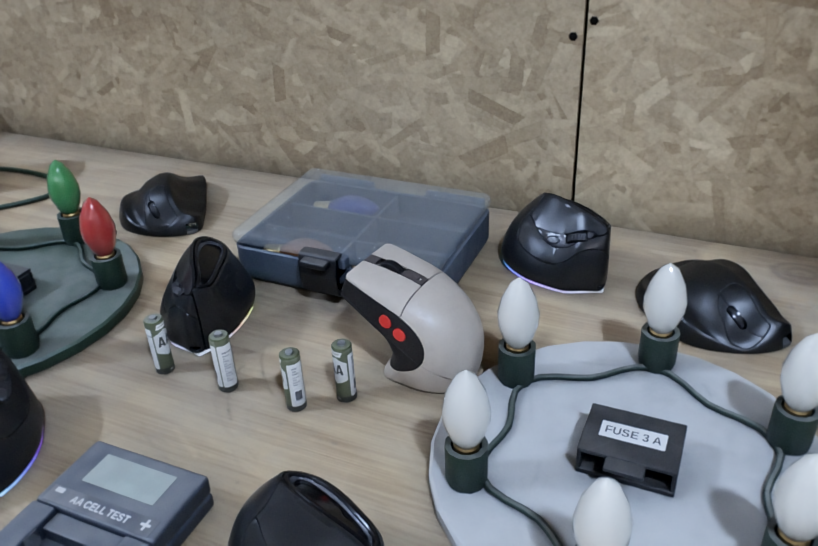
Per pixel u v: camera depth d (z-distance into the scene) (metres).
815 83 0.649
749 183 0.712
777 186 0.703
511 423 0.527
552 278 0.682
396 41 0.784
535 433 0.524
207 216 0.843
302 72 0.847
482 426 0.454
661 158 0.733
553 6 0.705
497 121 0.783
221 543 0.473
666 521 0.457
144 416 0.573
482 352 0.582
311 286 0.677
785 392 0.480
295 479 0.435
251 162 0.940
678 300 0.536
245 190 0.894
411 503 0.493
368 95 0.828
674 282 0.533
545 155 0.780
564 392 0.558
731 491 0.474
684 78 0.689
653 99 0.709
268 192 0.887
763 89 0.668
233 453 0.537
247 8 0.836
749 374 0.583
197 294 0.607
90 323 0.658
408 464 0.521
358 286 0.566
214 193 0.891
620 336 0.630
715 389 0.553
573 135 0.758
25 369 0.615
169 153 0.987
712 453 0.501
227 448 0.542
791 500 0.387
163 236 0.806
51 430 0.565
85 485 0.483
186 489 0.476
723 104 0.687
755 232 0.732
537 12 0.713
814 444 0.504
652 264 0.720
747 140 0.694
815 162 0.680
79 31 0.948
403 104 0.817
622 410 0.508
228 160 0.953
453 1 0.740
